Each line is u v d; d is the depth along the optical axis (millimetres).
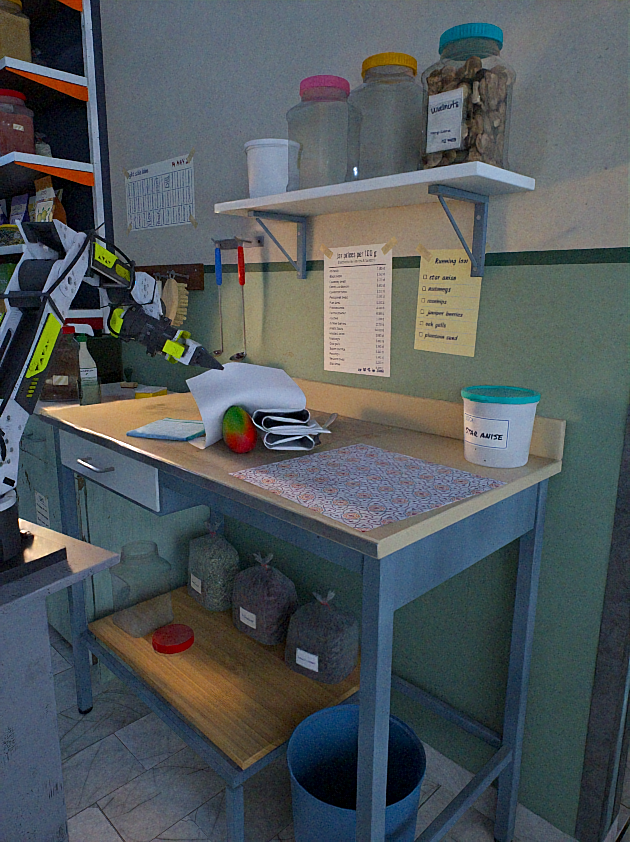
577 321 1042
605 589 1076
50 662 741
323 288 1464
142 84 1896
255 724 1239
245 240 1608
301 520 818
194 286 1824
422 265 1250
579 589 1110
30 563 677
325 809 1022
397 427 1337
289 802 1370
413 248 1261
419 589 846
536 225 1069
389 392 1351
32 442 1826
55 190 2307
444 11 1134
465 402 1058
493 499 920
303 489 906
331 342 1469
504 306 1135
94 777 1435
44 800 759
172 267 1895
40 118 2464
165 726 1605
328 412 1485
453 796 1391
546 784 1221
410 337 1300
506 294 1128
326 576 1611
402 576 809
